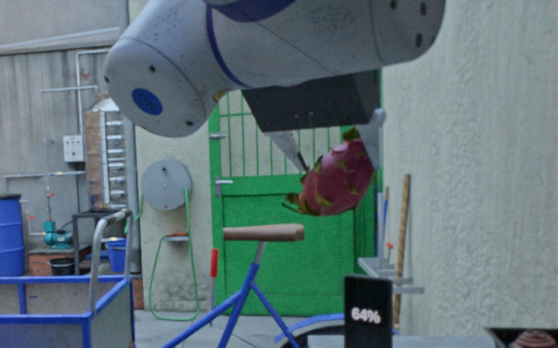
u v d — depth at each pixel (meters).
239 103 4.641
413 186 2.683
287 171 4.636
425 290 2.533
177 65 0.471
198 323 2.209
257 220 4.570
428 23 0.403
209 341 4.064
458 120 2.056
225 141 4.696
